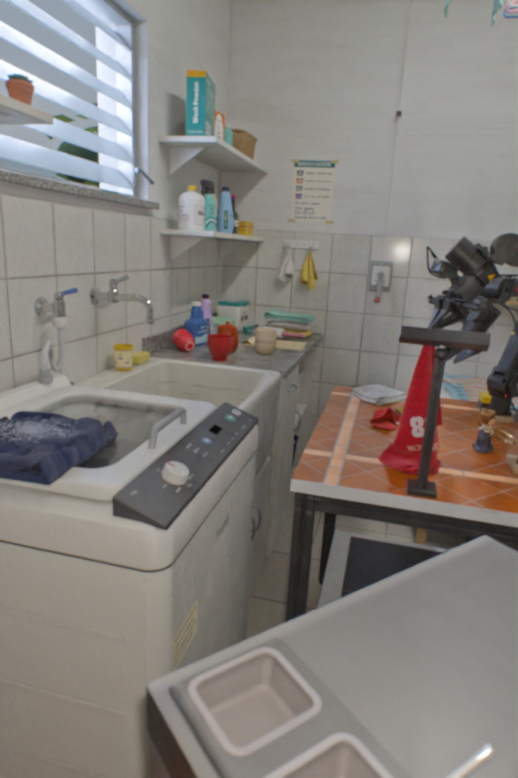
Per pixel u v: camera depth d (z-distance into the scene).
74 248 1.553
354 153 2.591
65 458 0.822
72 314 1.581
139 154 1.938
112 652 0.831
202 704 0.462
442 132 2.475
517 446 1.424
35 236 1.381
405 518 1.118
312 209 2.703
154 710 0.472
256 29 2.564
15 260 1.320
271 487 2.070
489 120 2.416
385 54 2.455
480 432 1.358
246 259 2.847
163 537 0.768
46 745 0.923
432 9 2.366
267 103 2.634
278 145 2.669
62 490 0.818
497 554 0.730
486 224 2.524
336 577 1.786
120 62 1.842
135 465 0.879
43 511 0.798
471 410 1.738
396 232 2.632
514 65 2.342
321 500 1.153
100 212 1.664
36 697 0.899
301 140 2.637
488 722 0.465
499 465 1.285
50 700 0.892
